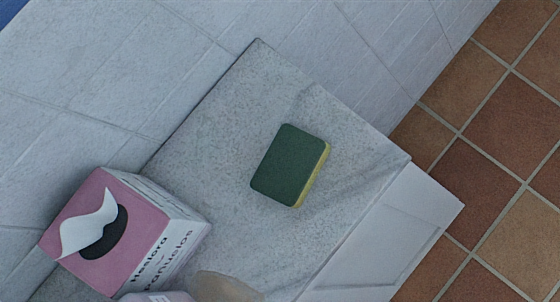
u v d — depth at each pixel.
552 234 1.950
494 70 2.027
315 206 1.081
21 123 0.837
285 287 1.062
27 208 0.939
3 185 0.877
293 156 1.062
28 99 0.826
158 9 0.907
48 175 0.933
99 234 0.946
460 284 1.929
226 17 1.035
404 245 1.600
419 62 1.831
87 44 0.844
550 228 1.952
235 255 1.070
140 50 0.927
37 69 0.805
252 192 1.086
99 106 0.930
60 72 0.837
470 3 1.865
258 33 1.130
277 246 1.072
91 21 0.827
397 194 1.227
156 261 0.984
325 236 1.074
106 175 0.966
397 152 1.094
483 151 1.991
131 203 0.959
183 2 0.938
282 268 1.067
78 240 0.919
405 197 1.288
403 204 1.309
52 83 0.837
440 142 1.993
